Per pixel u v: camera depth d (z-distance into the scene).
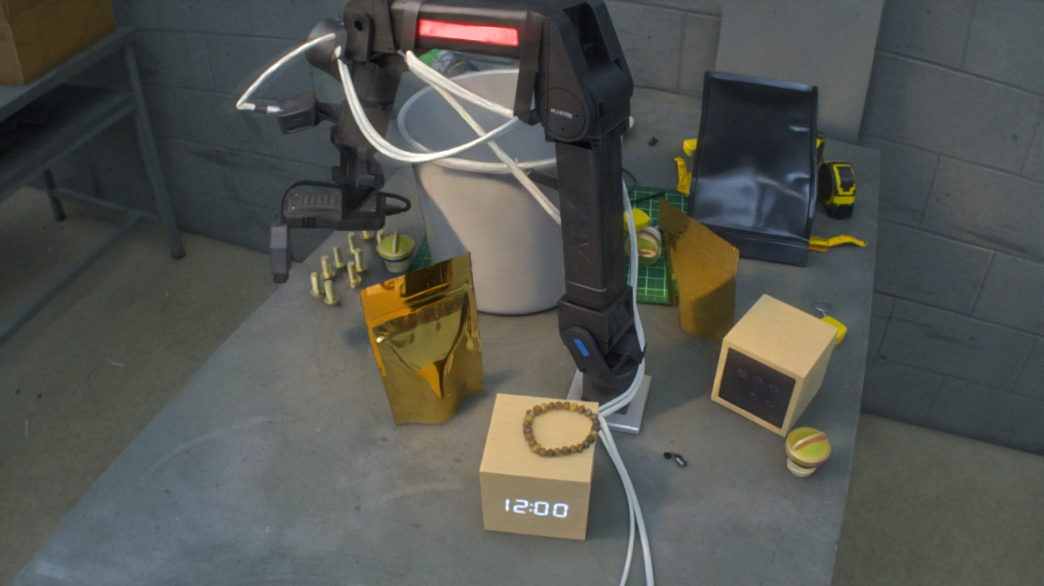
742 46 1.463
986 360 1.797
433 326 0.883
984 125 1.476
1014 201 1.538
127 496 0.816
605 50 0.737
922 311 1.800
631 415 0.914
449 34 0.746
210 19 2.117
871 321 1.879
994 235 1.606
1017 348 1.738
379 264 1.158
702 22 1.614
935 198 1.623
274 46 2.090
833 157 1.419
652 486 0.846
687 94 1.730
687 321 1.023
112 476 0.837
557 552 0.781
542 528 0.788
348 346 1.021
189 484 0.836
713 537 0.790
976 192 1.569
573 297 0.845
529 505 0.765
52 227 2.800
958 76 1.442
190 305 2.417
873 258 1.170
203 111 2.350
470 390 0.951
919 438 1.966
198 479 0.843
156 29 2.220
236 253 2.636
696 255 0.950
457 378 0.918
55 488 1.816
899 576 1.636
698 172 1.191
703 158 1.197
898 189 1.651
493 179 0.907
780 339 0.881
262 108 0.854
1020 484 1.812
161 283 2.508
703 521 0.807
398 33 0.780
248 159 2.396
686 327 1.033
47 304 2.420
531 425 0.778
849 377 0.969
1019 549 1.652
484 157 1.160
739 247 1.171
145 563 0.748
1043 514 1.726
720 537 0.790
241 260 2.604
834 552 0.766
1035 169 1.474
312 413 0.928
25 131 2.047
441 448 0.889
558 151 0.750
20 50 1.771
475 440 0.899
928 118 1.526
